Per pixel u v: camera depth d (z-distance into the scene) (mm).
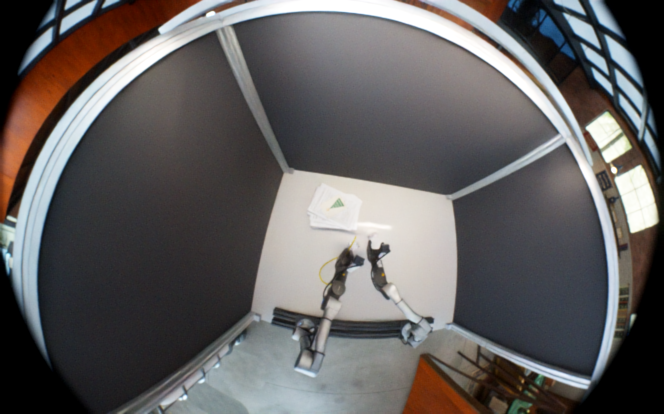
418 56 250
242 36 242
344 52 290
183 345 169
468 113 341
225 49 247
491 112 292
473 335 365
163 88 148
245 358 851
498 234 495
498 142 380
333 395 691
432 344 935
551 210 211
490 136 377
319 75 369
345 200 857
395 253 814
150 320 113
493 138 377
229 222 477
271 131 642
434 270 755
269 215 871
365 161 789
